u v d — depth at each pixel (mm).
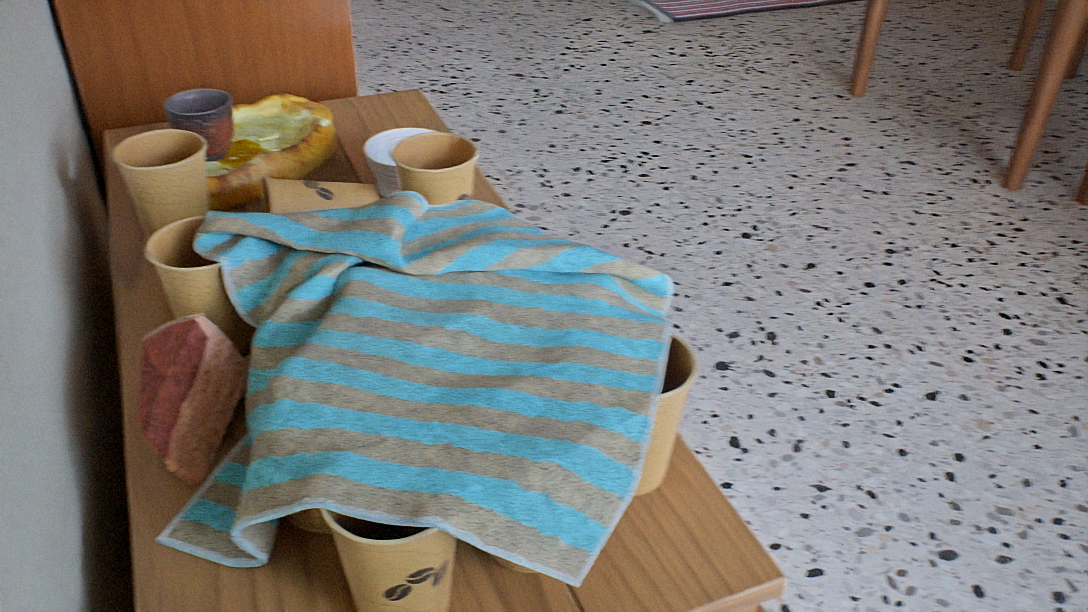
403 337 703
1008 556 1329
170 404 719
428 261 761
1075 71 2799
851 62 2888
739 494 1414
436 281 766
